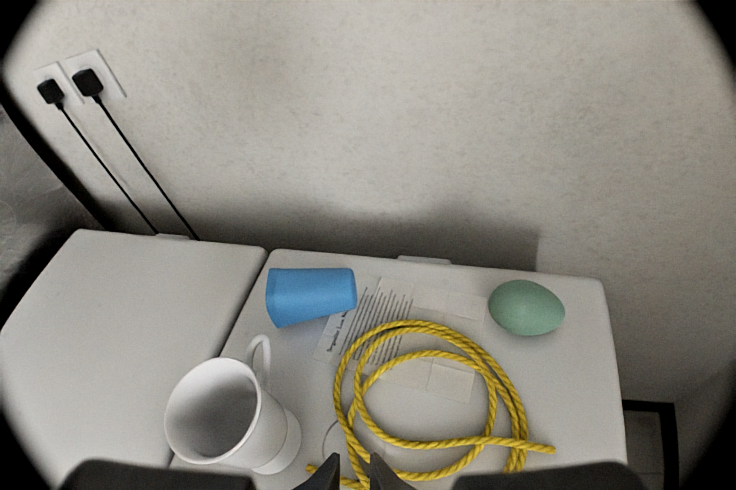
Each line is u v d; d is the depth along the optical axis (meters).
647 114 0.365
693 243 0.484
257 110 0.495
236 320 0.473
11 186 0.558
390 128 0.468
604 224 0.504
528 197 0.502
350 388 0.372
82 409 0.396
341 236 0.679
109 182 0.726
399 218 0.601
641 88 0.346
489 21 0.340
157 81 0.491
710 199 0.420
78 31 0.444
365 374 0.379
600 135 0.402
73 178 0.750
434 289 0.434
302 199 0.622
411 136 0.470
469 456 0.305
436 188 0.530
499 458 0.305
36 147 0.691
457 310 0.411
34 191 0.604
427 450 0.321
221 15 0.395
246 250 0.531
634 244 0.518
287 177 0.587
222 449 0.304
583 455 0.292
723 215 0.431
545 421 0.318
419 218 0.589
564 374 0.343
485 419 0.330
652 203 0.453
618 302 0.636
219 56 0.440
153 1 0.395
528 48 0.350
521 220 0.539
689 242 0.485
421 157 0.492
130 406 0.392
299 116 0.487
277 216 0.678
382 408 0.353
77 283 0.547
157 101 0.521
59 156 0.696
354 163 0.529
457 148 0.467
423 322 0.400
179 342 0.442
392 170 0.523
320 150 0.525
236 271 0.507
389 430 0.338
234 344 0.429
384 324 0.406
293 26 0.390
